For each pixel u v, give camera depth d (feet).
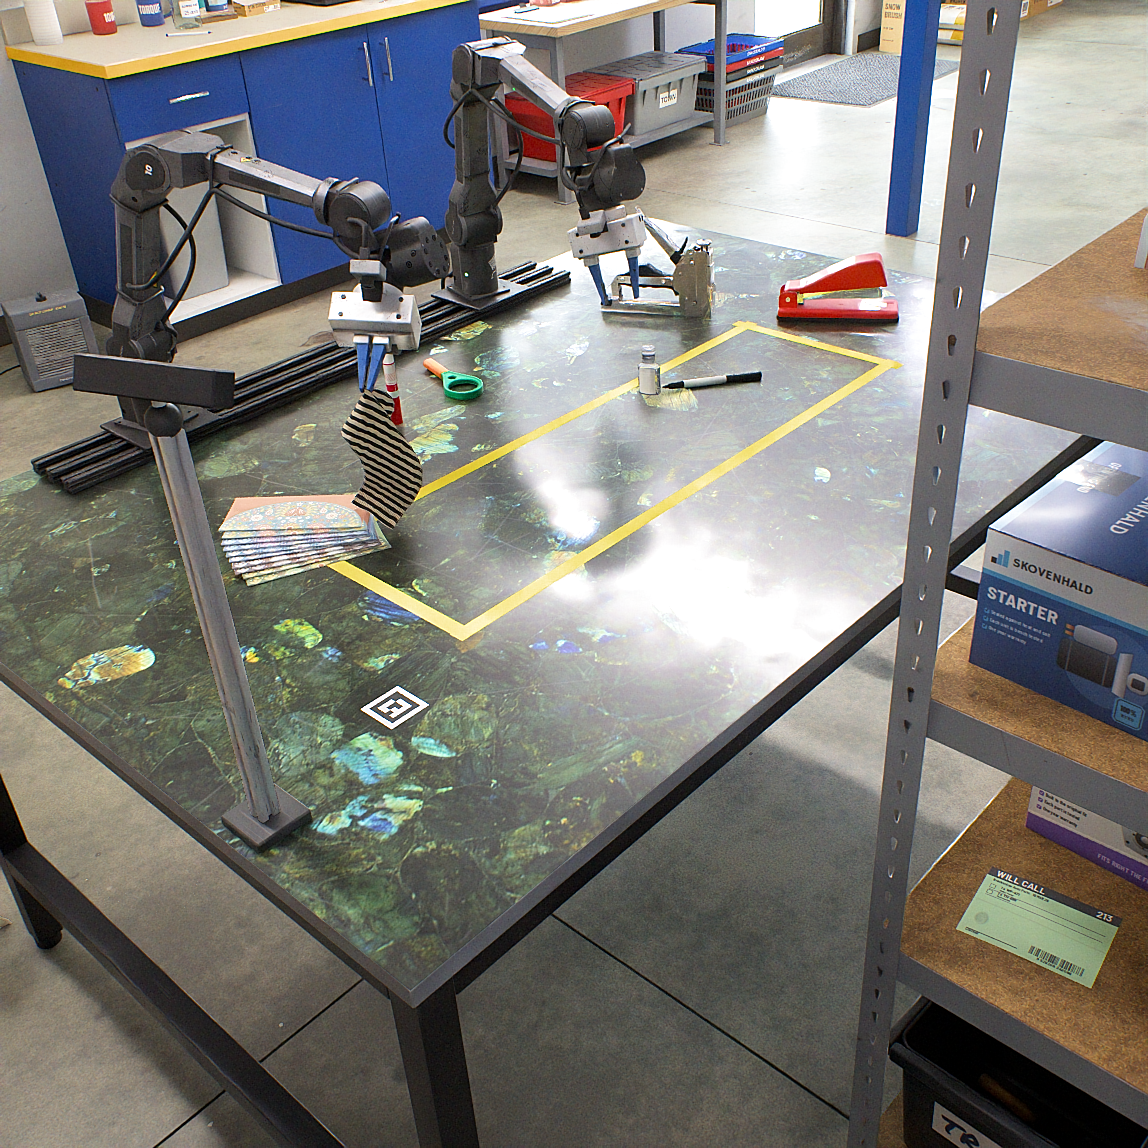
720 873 6.916
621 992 6.291
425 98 14.945
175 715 4.295
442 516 5.334
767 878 6.867
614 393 6.267
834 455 5.589
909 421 5.823
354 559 5.081
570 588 4.812
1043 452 5.498
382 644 4.574
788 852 7.019
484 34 17.693
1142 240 3.509
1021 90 21.295
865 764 7.585
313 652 4.557
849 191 17.216
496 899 3.514
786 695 4.394
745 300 7.219
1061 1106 5.251
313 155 14.069
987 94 2.848
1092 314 3.294
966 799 7.291
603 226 5.849
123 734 4.225
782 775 7.545
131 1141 5.773
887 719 7.922
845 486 5.350
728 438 5.787
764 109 20.985
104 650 4.644
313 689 4.372
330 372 6.527
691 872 6.934
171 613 4.826
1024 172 17.433
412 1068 3.610
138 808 7.633
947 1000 4.319
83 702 4.387
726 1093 5.792
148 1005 5.576
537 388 6.372
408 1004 3.321
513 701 4.251
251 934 6.748
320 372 6.530
